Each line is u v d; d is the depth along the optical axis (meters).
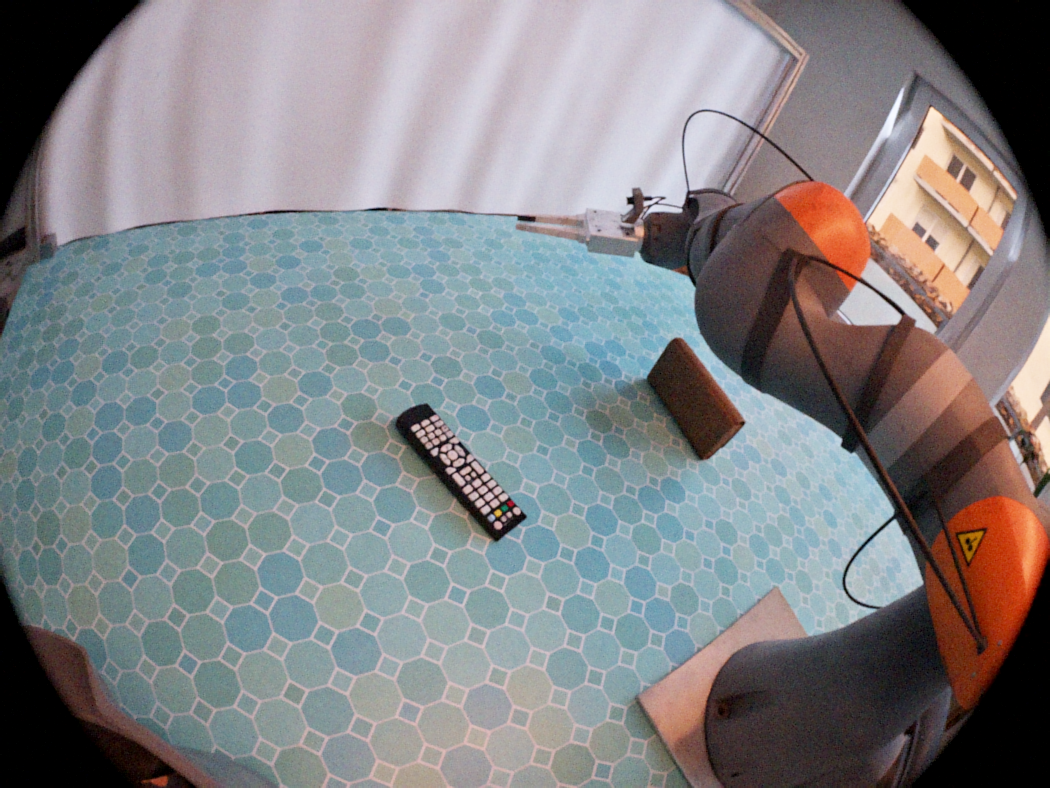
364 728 0.341
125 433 0.428
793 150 1.917
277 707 0.323
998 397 1.305
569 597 0.508
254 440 0.500
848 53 1.442
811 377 0.351
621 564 0.561
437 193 0.990
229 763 0.229
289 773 0.283
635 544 0.588
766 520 0.701
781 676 0.395
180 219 0.710
